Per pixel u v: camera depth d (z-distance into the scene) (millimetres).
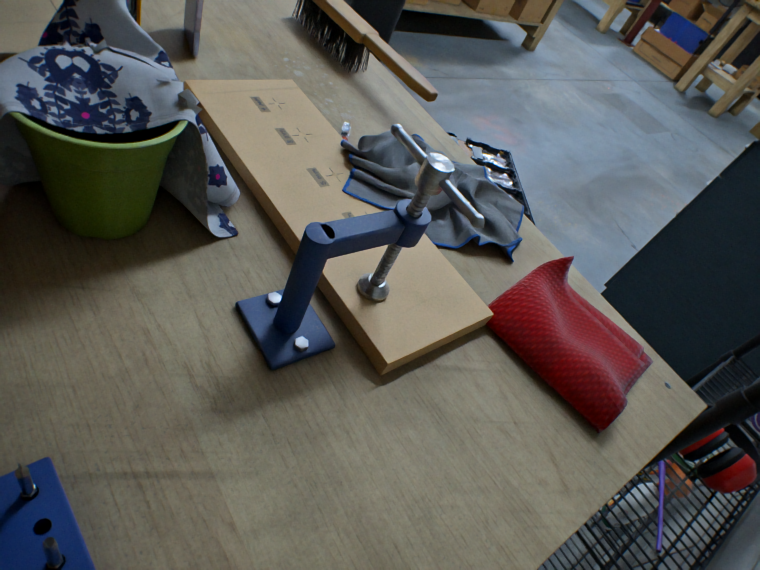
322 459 359
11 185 416
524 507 391
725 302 1745
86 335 357
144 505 303
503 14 3730
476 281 548
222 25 716
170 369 362
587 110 3717
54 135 315
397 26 3460
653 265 1902
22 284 365
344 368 415
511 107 3250
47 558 240
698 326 1829
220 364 379
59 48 365
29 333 344
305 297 378
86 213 382
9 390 317
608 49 5082
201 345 383
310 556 316
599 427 460
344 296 440
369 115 699
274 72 683
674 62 5131
